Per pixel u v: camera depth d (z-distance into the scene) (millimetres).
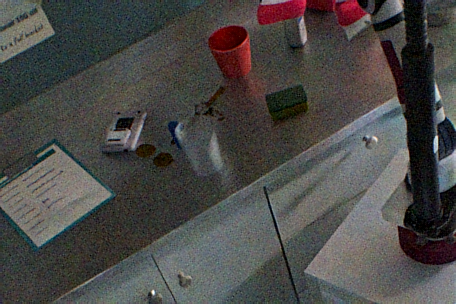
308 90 1858
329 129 1757
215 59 1915
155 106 1951
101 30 1911
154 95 1980
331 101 1815
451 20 1885
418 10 1129
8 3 1754
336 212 1962
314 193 1870
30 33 1822
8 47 1815
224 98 1910
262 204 1796
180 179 1763
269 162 1733
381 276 1675
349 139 1815
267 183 1729
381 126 1846
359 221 1786
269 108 1798
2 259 1726
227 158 1772
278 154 1743
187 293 1853
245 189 1704
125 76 2003
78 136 1943
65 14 1838
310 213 1909
